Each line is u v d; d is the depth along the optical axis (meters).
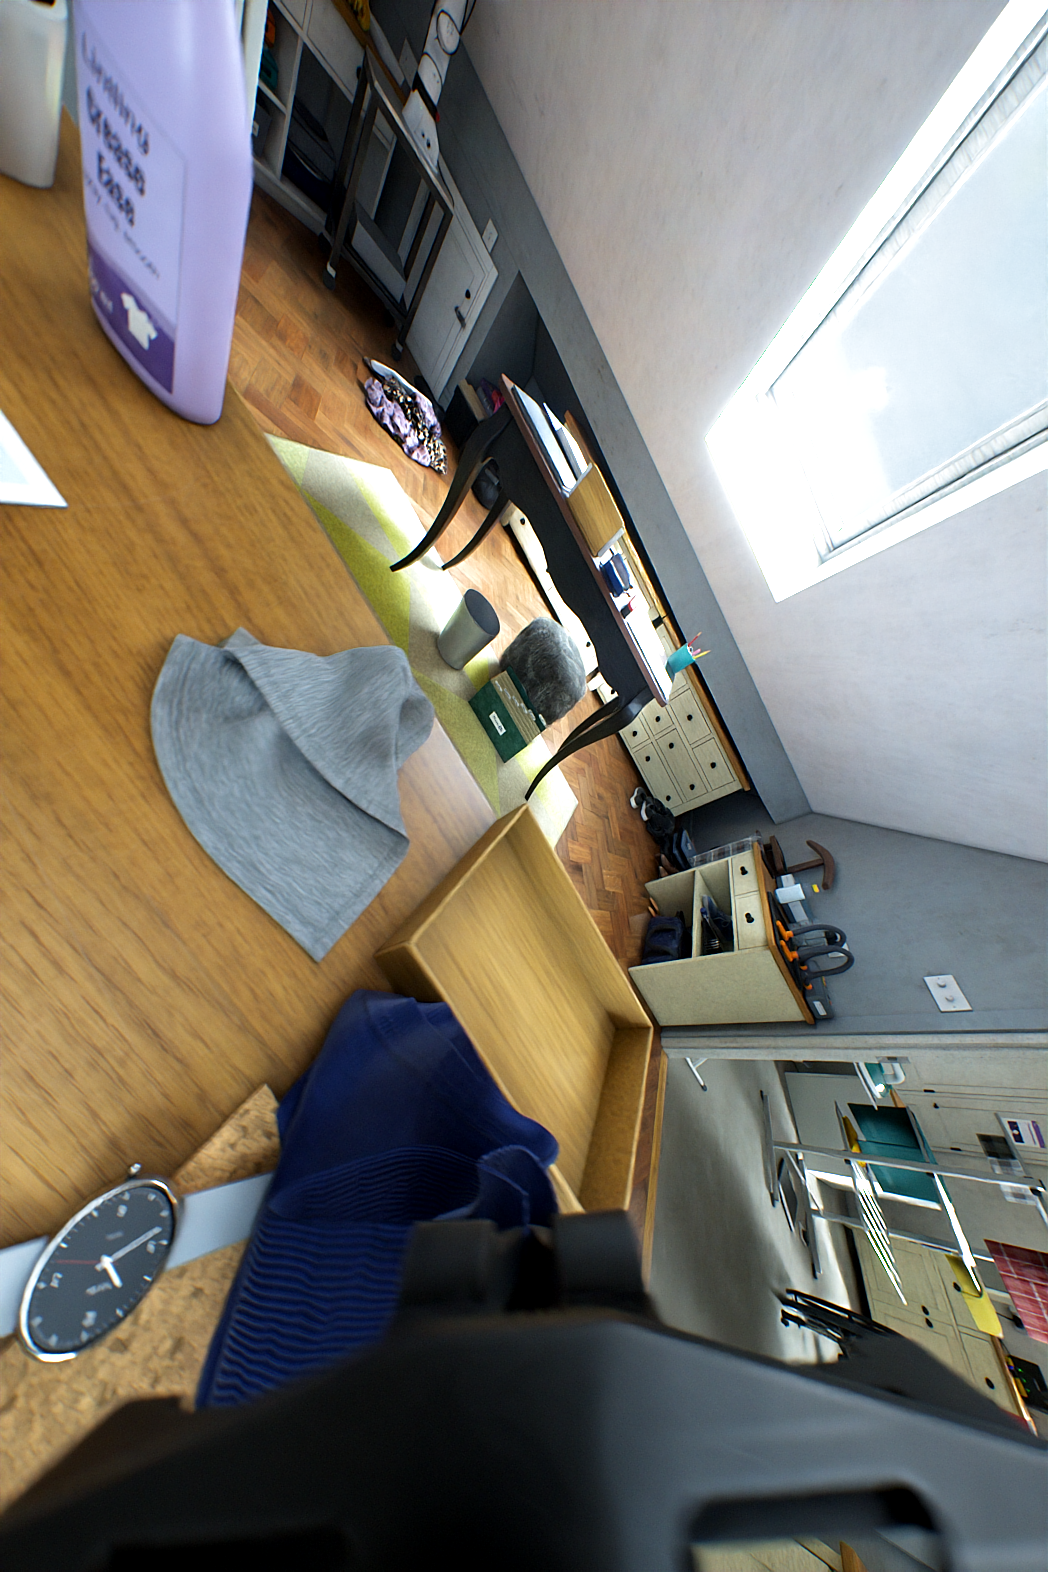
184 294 0.205
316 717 0.227
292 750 0.225
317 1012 0.193
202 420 0.255
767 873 2.016
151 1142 0.140
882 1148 2.338
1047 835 1.479
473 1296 0.074
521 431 1.188
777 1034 1.681
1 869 0.136
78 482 0.194
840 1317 1.892
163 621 0.201
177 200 0.182
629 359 2.046
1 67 0.192
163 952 0.159
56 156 0.230
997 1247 1.845
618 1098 0.312
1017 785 1.481
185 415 0.247
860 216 1.094
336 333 2.005
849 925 1.858
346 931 0.218
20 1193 0.118
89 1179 0.128
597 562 1.274
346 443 1.746
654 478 2.304
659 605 2.550
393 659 0.260
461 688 1.760
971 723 1.510
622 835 2.574
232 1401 0.113
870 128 1.001
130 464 0.215
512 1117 0.208
